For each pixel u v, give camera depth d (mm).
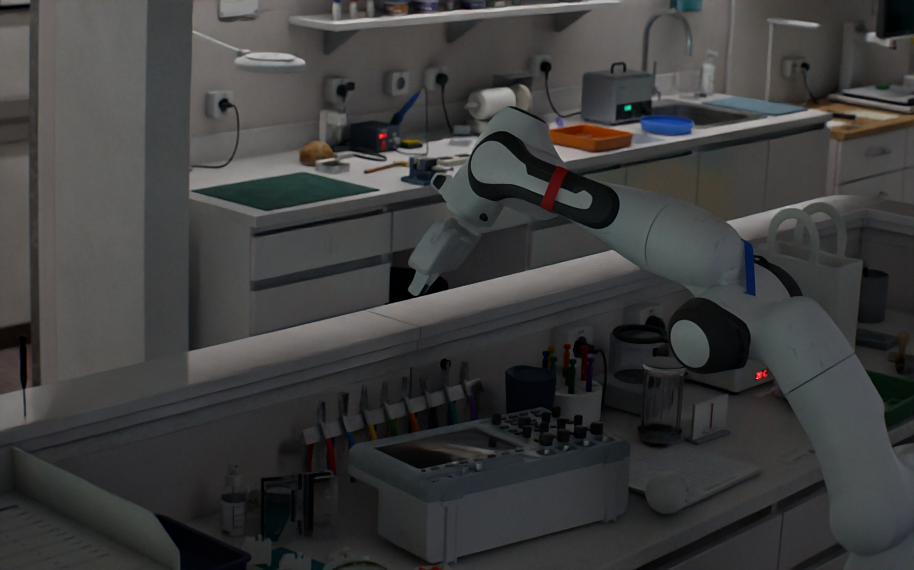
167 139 4605
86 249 4760
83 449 2463
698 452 3026
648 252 2534
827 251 3971
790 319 2415
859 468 2341
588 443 2708
